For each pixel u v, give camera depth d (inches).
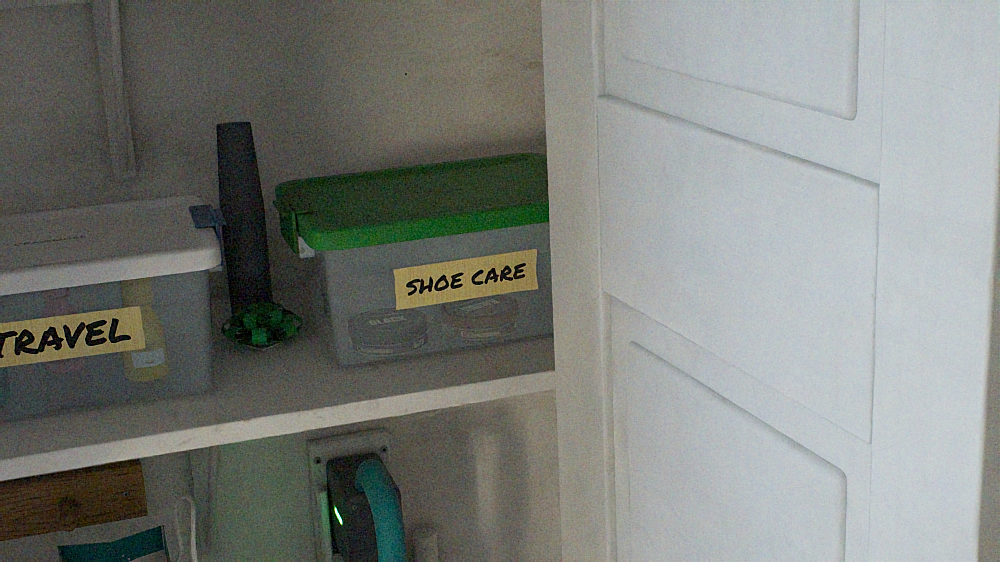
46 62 57.18
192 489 63.83
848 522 25.91
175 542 64.27
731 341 28.07
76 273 48.41
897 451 23.87
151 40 58.14
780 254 26.04
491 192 55.43
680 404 30.47
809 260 25.25
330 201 55.26
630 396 32.52
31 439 48.48
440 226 51.96
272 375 52.95
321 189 57.04
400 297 52.79
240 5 58.80
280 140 60.78
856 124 23.83
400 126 62.16
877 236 23.51
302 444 64.80
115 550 56.19
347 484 61.73
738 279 27.47
